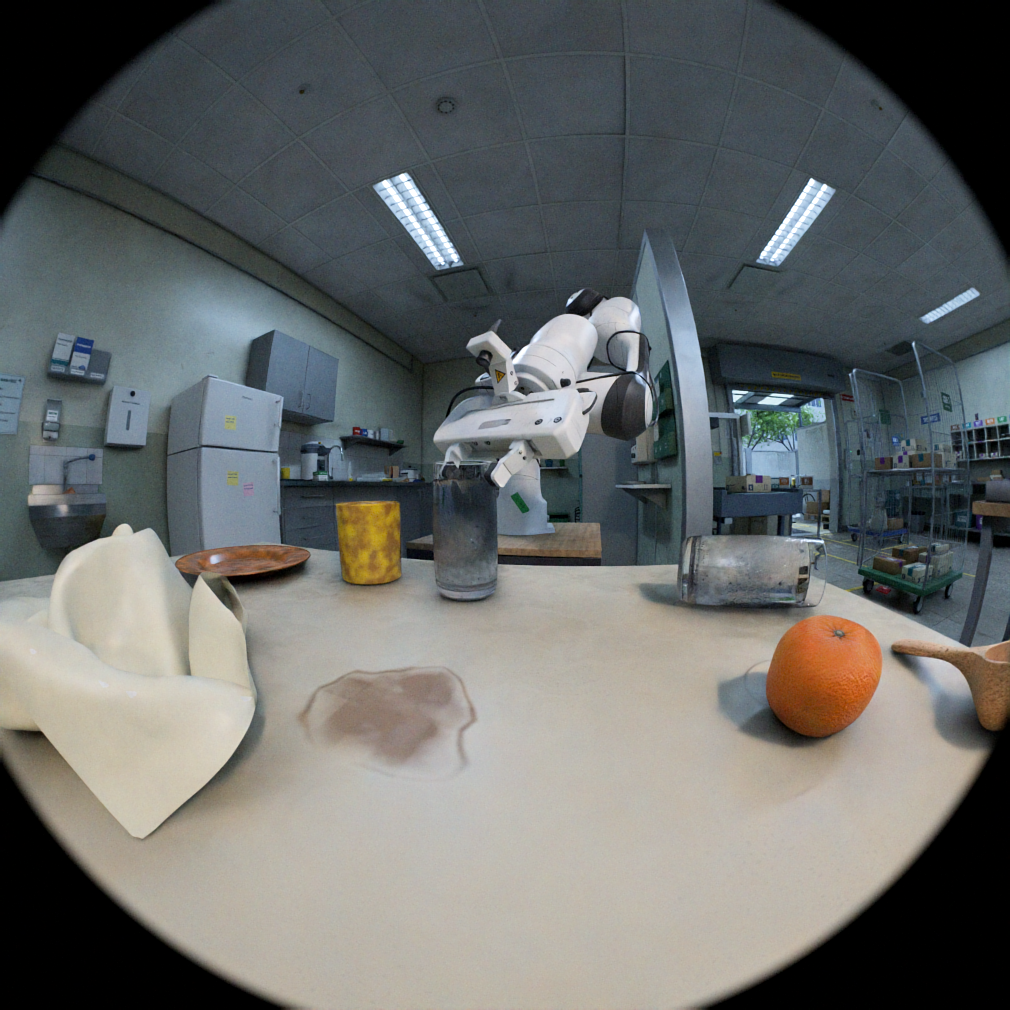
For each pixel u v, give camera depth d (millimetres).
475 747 111
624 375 417
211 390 1192
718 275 2208
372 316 3314
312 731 107
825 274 1524
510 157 1290
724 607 233
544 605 292
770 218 1253
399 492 3253
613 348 542
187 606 136
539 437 291
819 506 2019
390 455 4080
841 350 2717
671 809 62
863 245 896
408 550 722
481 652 203
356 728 115
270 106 539
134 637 85
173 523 1285
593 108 843
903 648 67
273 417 1640
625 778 84
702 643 181
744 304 2563
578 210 1757
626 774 86
